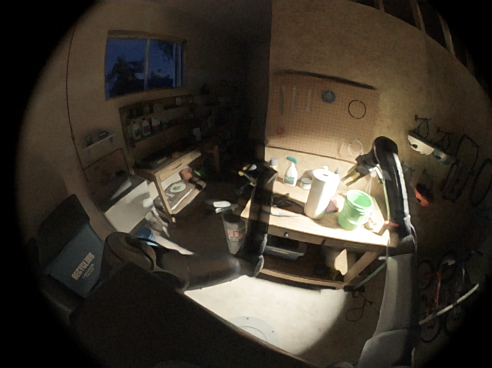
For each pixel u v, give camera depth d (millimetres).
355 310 924
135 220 1102
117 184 1186
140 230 1404
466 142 420
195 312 91
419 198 777
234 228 1220
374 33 461
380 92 701
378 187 1055
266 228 544
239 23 1806
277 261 1300
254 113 4235
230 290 1190
